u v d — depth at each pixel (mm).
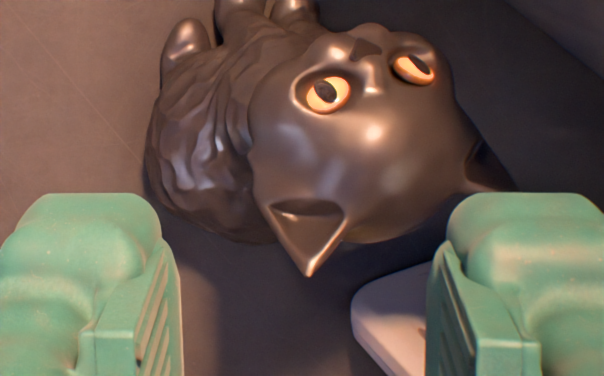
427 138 254
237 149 308
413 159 252
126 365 119
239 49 319
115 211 145
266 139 264
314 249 254
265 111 262
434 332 143
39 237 139
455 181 263
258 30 319
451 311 128
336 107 254
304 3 357
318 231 259
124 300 128
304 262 252
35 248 138
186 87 329
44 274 137
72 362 127
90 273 136
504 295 124
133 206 149
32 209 149
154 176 344
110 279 135
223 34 349
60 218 143
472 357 113
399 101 255
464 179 265
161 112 334
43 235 139
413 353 363
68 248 137
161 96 339
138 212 148
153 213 153
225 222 337
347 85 256
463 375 117
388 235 267
